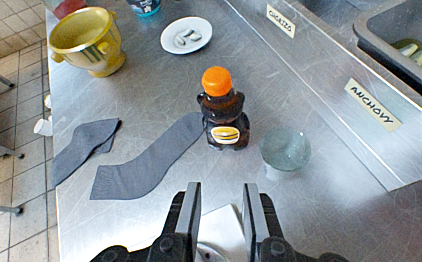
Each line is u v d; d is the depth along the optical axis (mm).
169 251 73
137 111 419
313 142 330
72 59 409
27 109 1805
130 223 318
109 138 395
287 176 313
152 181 341
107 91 459
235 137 308
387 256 251
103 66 452
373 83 228
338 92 283
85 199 348
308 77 329
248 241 92
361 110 260
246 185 110
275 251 71
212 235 277
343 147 319
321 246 266
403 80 233
